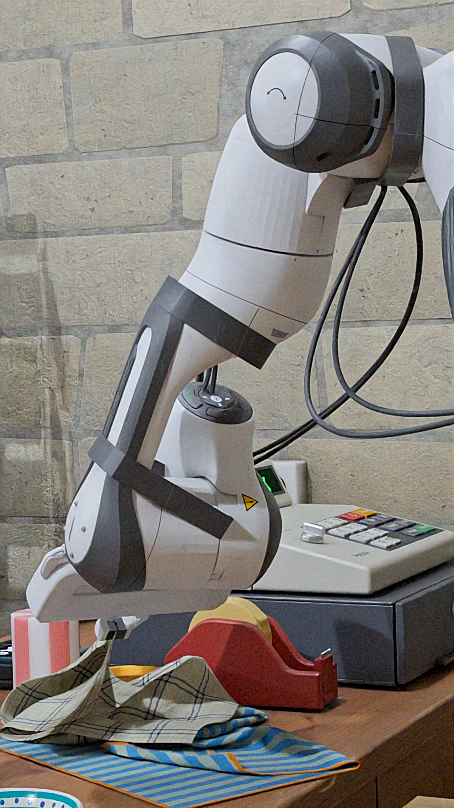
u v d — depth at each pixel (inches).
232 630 70.39
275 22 96.89
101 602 64.96
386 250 94.81
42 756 63.36
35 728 65.60
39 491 105.06
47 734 64.68
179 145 99.93
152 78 100.30
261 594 75.80
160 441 56.72
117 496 56.30
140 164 101.00
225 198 55.43
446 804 58.37
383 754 64.64
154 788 58.54
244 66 97.93
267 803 56.56
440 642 76.72
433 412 46.72
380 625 72.97
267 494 59.64
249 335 55.80
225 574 58.34
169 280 56.50
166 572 57.40
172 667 70.68
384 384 95.32
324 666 69.81
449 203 48.96
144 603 66.00
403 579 77.31
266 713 69.55
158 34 99.99
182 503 57.03
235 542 57.95
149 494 56.65
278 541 59.28
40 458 104.92
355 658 73.53
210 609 67.90
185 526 57.24
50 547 104.97
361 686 74.11
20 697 69.00
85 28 102.09
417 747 68.08
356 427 96.15
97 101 101.93
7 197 105.02
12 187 104.76
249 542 58.17
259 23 97.29
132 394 56.41
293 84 50.25
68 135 103.00
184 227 100.07
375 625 73.06
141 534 56.57
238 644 70.33
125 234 101.70
